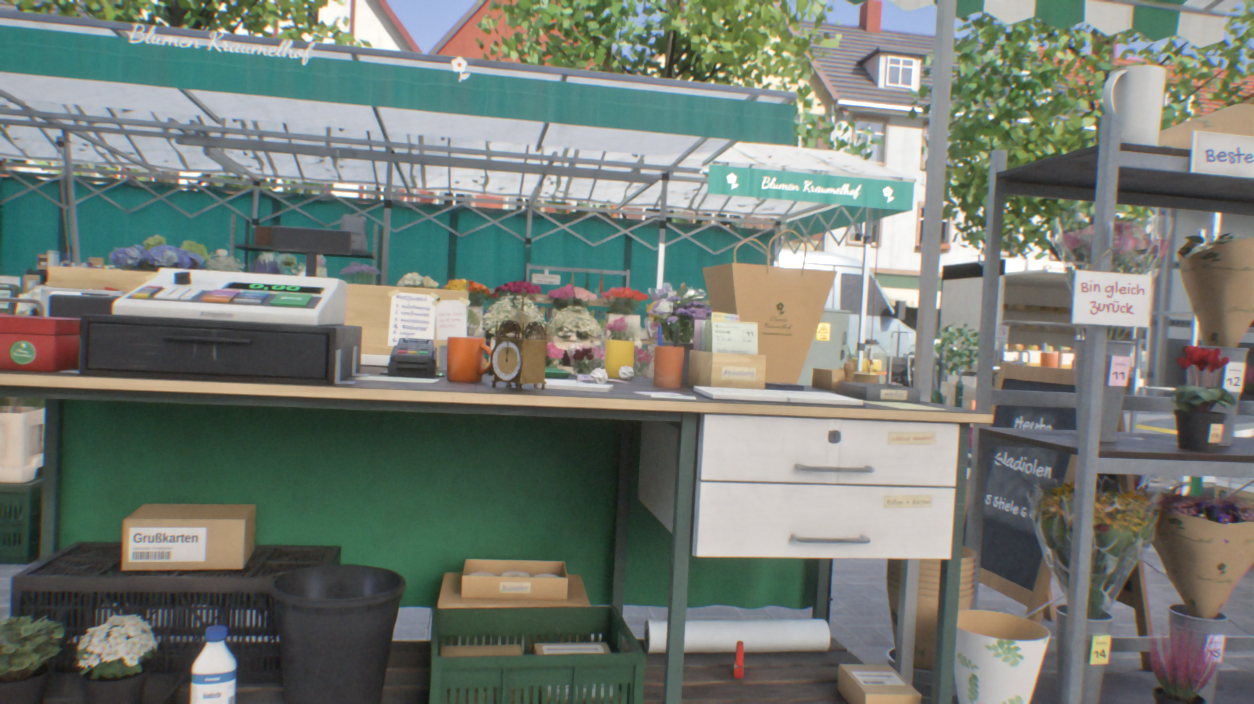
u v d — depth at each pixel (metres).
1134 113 1.999
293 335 1.584
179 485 2.253
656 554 2.469
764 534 1.737
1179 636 2.145
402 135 8.832
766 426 1.729
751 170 7.451
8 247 9.290
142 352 1.543
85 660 1.665
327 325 1.749
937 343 15.453
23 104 6.533
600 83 5.385
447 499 2.363
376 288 2.276
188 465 2.255
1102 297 1.929
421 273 10.007
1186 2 3.007
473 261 10.058
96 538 2.223
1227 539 2.150
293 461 2.294
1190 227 9.584
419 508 2.353
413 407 1.642
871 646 3.044
